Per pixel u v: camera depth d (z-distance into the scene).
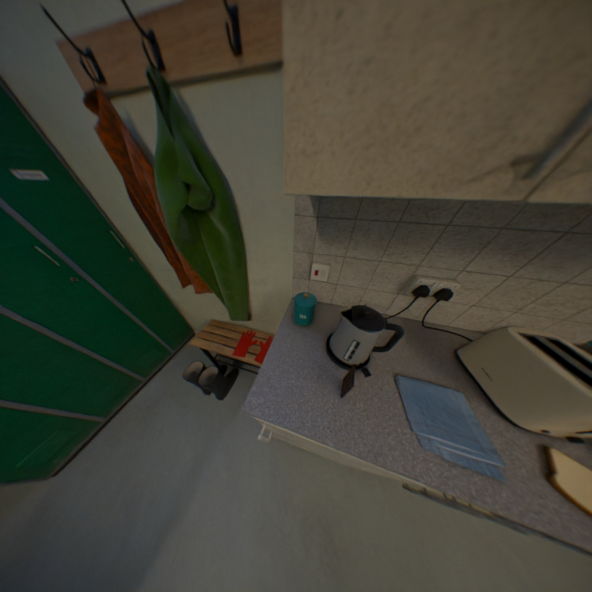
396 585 0.652
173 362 1.452
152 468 0.911
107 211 0.839
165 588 0.642
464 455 0.357
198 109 0.447
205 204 0.536
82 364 0.879
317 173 0.254
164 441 1.007
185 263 0.787
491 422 0.412
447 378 0.505
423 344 0.612
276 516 0.784
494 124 0.178
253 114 0.421
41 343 0.730
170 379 1.326
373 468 0.439
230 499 0.825
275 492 0.845
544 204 0.380
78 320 0.831
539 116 0.167
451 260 0.519
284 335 0.641
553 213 0.385
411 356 0.569
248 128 0.444
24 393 0.712
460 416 0.414
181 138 0.430
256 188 0.544
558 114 0.163
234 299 0.931
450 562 0.693
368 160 0.227
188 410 1.146
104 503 0.810
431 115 0.186
